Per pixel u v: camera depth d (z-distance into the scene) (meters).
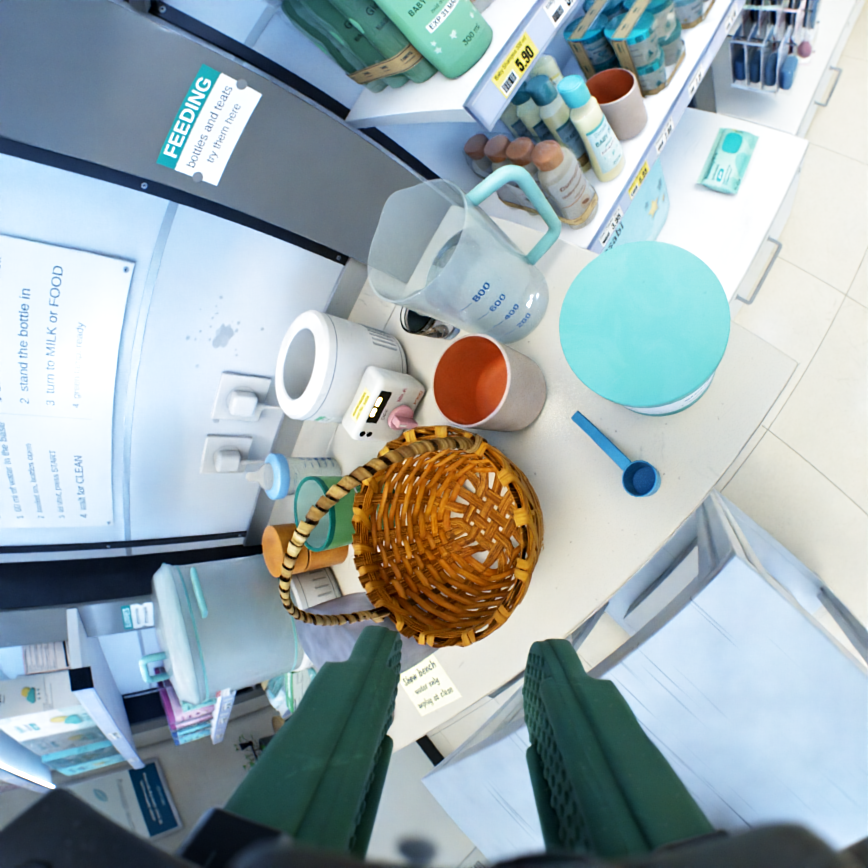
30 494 0.327
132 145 0.178
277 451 0.619
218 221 0.341
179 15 0.160
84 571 0.435
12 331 0.230
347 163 0.310
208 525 0.620
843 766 0.098
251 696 1.090
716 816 0.144
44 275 0.230
